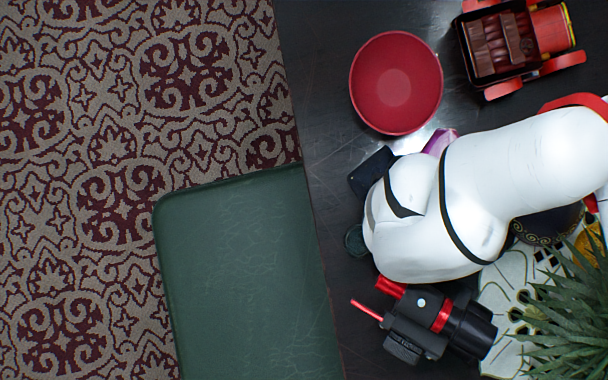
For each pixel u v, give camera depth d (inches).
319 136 53.98
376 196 46.60
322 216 53.90
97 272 77.73
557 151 37.00
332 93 54.01
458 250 40.85
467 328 46.80
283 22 54.16
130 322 77.58
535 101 53.66
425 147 52.03
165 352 77.45
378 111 53.20
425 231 41.68
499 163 39.15
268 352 60.69
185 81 77.80
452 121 53.78
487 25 50.90
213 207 61.16
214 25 77.81
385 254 43.99
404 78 53.52
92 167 77.90
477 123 53.74
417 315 47.05
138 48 77.96
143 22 77.99
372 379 53.65
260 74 77.63
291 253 60.78
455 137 51.91
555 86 53.64
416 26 53.94
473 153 40.65
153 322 77.52
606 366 48.12
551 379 49.80
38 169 78.03
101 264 77.73
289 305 60.71
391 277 45.04
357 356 53.70
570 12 53.69
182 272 61.14
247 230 60.95
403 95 53.50
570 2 53.70
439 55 53.87
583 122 37.36
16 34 78.30
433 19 53.91
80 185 77.90
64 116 78.04
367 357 53.68
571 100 38.51
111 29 78.06
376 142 53.88
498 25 50.88
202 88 77.75
